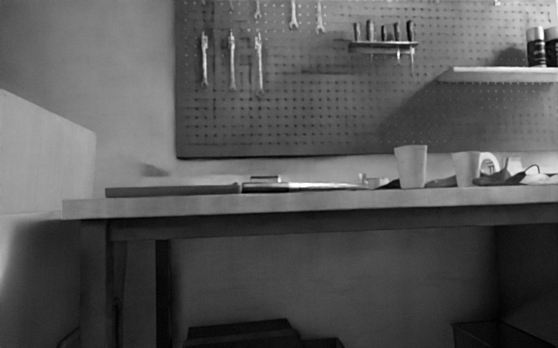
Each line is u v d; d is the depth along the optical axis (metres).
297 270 1.490
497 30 1.643
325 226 0.776
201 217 0.749
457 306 1.554
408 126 1.562
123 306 1.405
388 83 1.567
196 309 1.435
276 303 1.471
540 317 1.285
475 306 1.563
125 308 1.406
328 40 1.550
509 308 1.432
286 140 1.498
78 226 0.939
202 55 1.485
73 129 1.179
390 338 1.512
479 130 1.598
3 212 0.845
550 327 1.244
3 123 0.831
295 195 0.738
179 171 1.466
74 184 1.204
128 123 1.457
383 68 1.569
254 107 1.494
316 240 1.507
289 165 1.518
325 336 1.483
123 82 1.467
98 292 0.707
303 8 1.548
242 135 1.505
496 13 1.649
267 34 1.522
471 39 1.626
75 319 0.947
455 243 1.574
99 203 0.695
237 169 1.492
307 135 1.510
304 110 1.516
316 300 1.490
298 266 1.491
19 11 1.442
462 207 0.814
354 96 1.545
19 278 0.692
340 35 1.558
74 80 1.446
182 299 1.431
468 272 1.571
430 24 1.609
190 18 1.491
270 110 1.500
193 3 1.497
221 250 1.462
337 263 1.510
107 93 1.457
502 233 1.460
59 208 1.110
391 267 1.535
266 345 1.056
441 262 1.561
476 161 0.974
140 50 1.484
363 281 1.517
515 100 1.628
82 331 0.699
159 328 1.329
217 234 0.750
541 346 1.193
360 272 1.518
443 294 1.551
